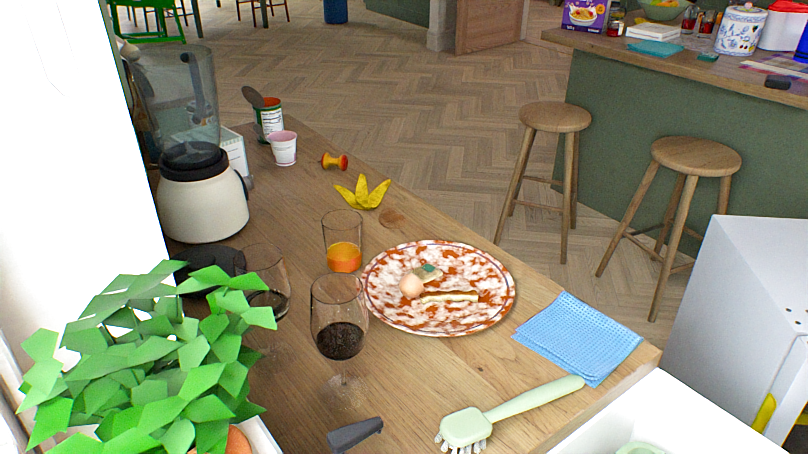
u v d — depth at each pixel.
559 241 2.778
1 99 0.409
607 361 0.847
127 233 0.508
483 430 0.704
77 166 0.459
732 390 1.200
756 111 2.239
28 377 0.372
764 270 1.149
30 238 0.461
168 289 0.463
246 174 1.303
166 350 0.376
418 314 0.938
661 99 2.534
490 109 4.299
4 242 0.451
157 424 0.346
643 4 2.773
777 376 1.044
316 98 4.476
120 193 0.489
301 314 0.944
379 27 6.479
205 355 0.459
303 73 5.015
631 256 2.675
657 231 2.769
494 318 0.909
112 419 0.408
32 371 0.379
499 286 0.986
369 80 4.865
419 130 3.945
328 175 1.372
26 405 0.384
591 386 0.815
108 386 0.388
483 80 4.887
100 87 0.444
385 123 4.049
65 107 0.435
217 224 1.093
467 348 0.880
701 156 2.095
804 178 2.181
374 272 1.015
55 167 0.449
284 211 1.227
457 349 0.878
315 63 5.273
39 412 0.380
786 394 1.016
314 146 1.514
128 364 0.370
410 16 6.575
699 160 2.065
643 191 2.256
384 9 6.981
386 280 1.006
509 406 0.748
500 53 5.602
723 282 1.263
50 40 0.411
